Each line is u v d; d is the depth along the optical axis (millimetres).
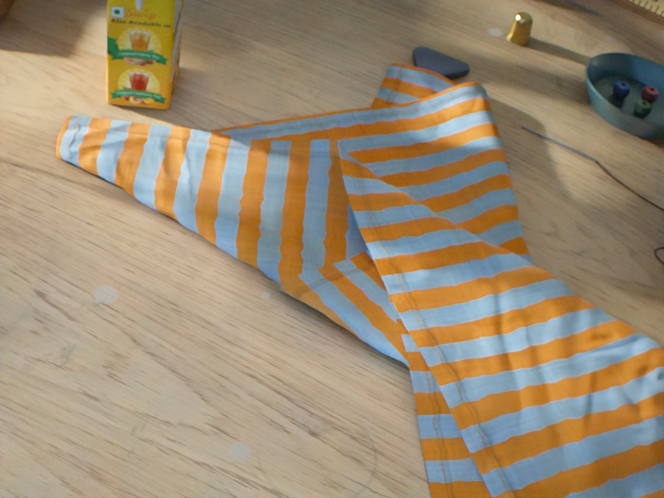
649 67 712
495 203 612
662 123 693
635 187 655
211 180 618
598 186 651
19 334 551
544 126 680
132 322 560
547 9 766
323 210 611
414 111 670
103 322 559
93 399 532
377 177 619
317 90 679
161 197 596
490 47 727
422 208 604
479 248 586
